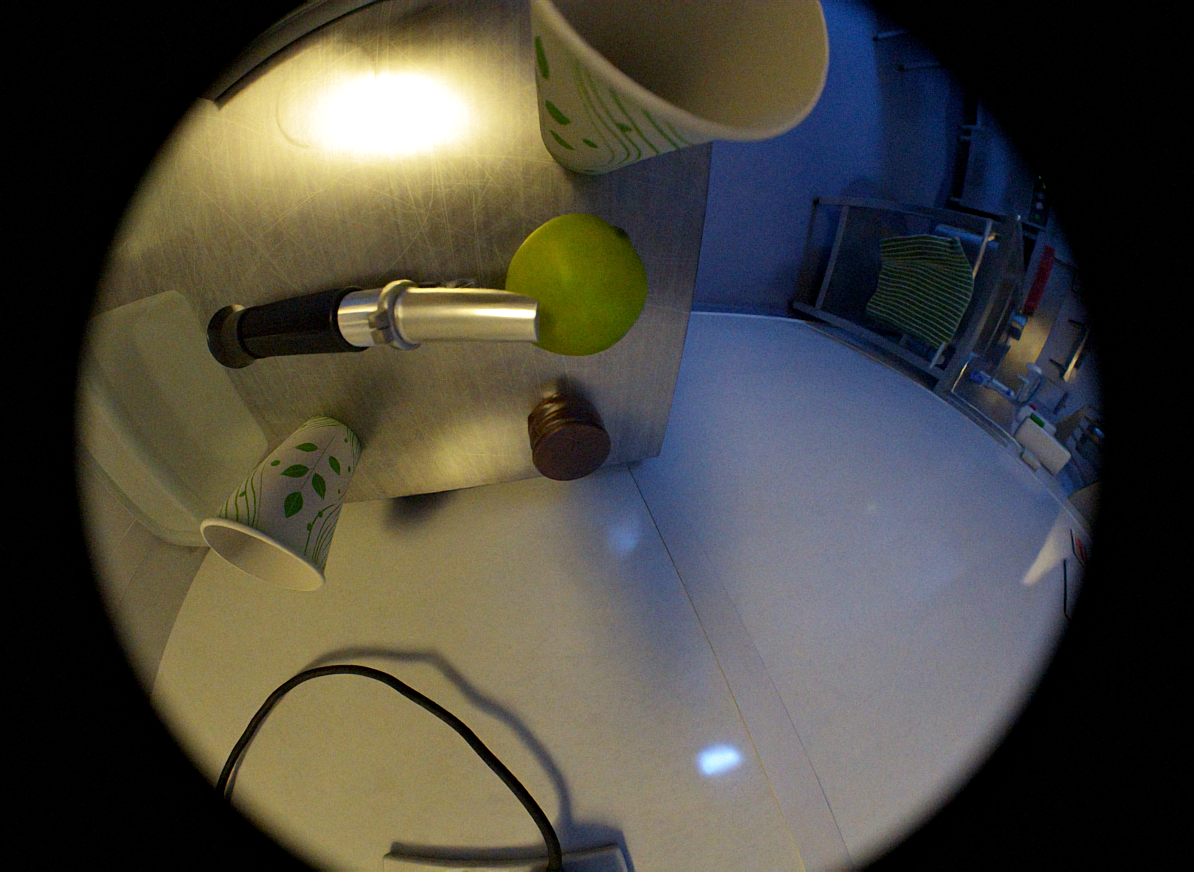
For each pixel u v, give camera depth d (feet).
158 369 0.216
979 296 1.135
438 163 0.287
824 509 0.790
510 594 0.613
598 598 0.613
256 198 0.188
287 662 0.347
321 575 0.328
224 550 0.244
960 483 0.787
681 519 0.793
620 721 0.388
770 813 0.183
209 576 0.417
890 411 1.382
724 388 1.502
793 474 0.938
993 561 0.414
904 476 0.880
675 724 0.374
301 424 0.484
